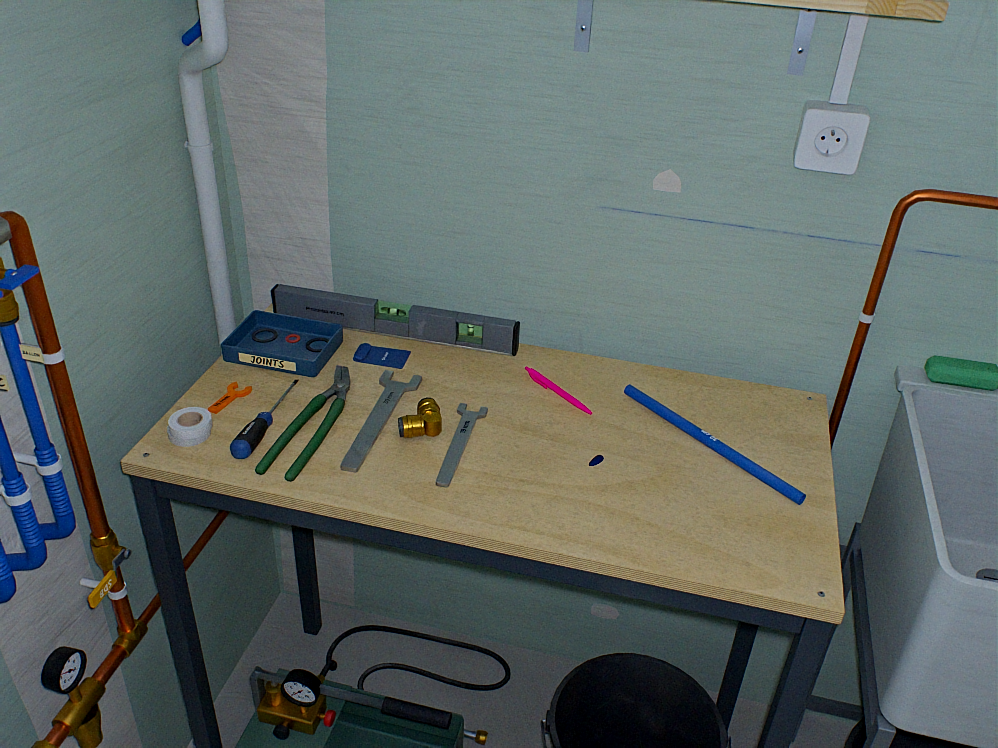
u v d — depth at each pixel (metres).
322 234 1.479
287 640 1.895
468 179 1.364
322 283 1.531
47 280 1.099
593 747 1.685
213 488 1.140
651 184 1.299
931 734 1.127
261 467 1.137
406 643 1.901
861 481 1.480
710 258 1.338
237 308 1.583
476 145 1.332
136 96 1.206
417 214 1.417
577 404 1.287
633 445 1.226
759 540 1.084
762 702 1.815
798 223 1.277
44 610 1.201
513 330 1.374
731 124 1.227
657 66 1.210
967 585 0.986
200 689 1.413
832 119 1.152
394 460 1.178
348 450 1.180
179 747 1.653
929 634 1.045
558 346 1.484
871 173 1.217
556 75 1.249
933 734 1.126
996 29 1.092
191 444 1.184
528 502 1.122
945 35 1.108
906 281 1.284
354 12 1.271
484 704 1.786
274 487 1.125
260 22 1.312
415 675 1.836
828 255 1.291
